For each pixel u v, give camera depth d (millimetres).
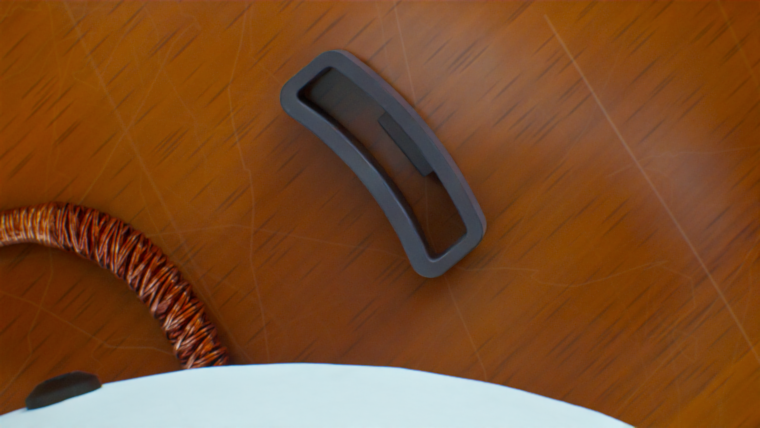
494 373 296
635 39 291
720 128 291
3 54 299
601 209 293
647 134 292
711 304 293
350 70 286
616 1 291
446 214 295
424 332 297
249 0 295
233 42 296
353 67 286
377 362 298
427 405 124
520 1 292
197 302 295
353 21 294
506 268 295
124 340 301
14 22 298
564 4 291
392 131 291
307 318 298
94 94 298
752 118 291
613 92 292
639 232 293
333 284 297
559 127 293
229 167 297
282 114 296
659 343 294
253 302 299
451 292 296
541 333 295
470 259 295
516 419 125
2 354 302
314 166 296
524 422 124
